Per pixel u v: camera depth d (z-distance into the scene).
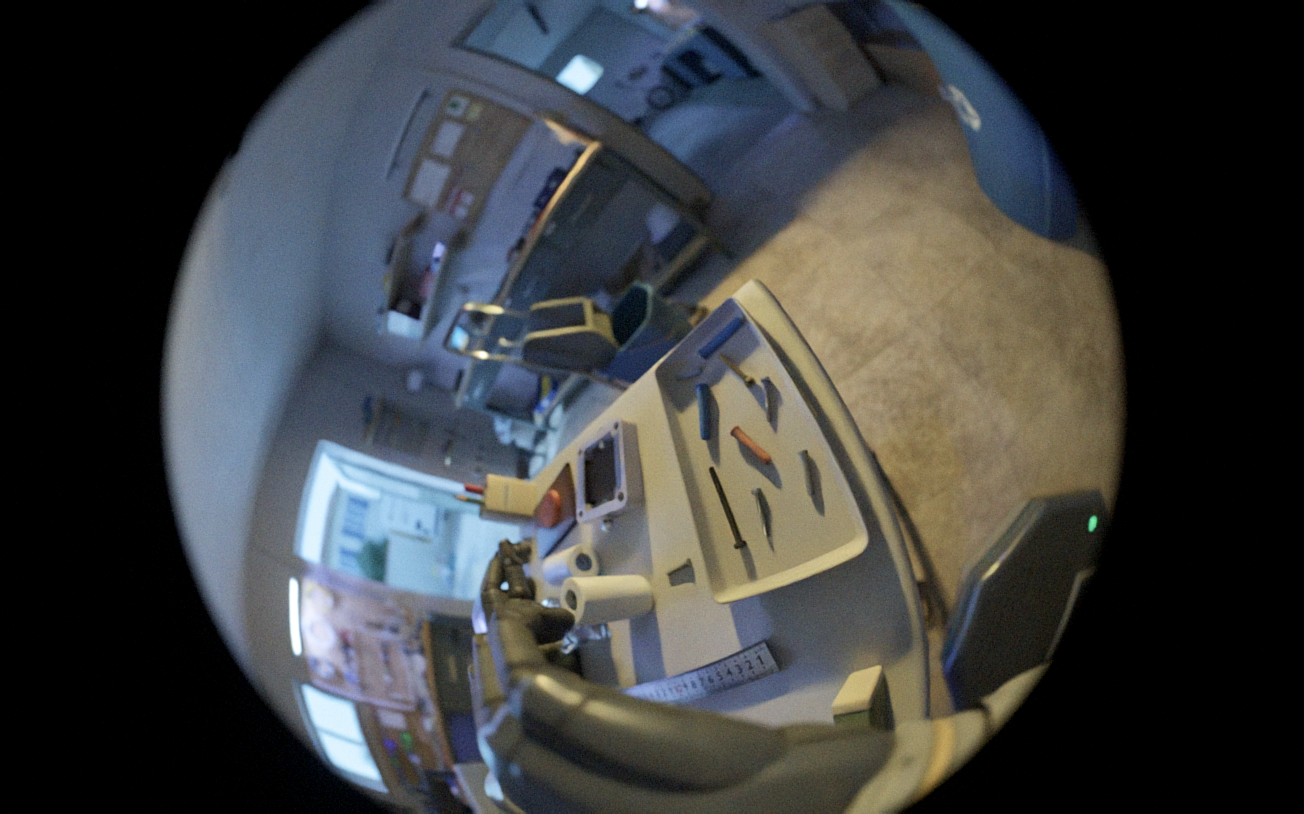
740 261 1.323
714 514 0.222
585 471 0.371
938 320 0.567
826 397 0.183
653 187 1.053
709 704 0.153
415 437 2.143
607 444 0.364
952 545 0.401
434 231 1.476
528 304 1.436
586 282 2.089
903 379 0.644
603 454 0.356
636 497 0.292
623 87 3.285
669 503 0.269
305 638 0.549
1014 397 0.337
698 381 0.283
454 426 2.368
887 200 0.727
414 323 1.690
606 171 0.973
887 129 0.682
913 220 0.638
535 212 1.440
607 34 2.411
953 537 0.407
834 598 0.132
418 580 5.197
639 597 0.233
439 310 1.988
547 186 1.225
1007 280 0.346
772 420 0.209
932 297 0.587
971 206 0.418
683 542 0.241
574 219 1.093
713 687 0.155
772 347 0.218
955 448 0.474
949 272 0.533
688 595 0.216
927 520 0.486
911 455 0.578
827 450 0.154
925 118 0.474
